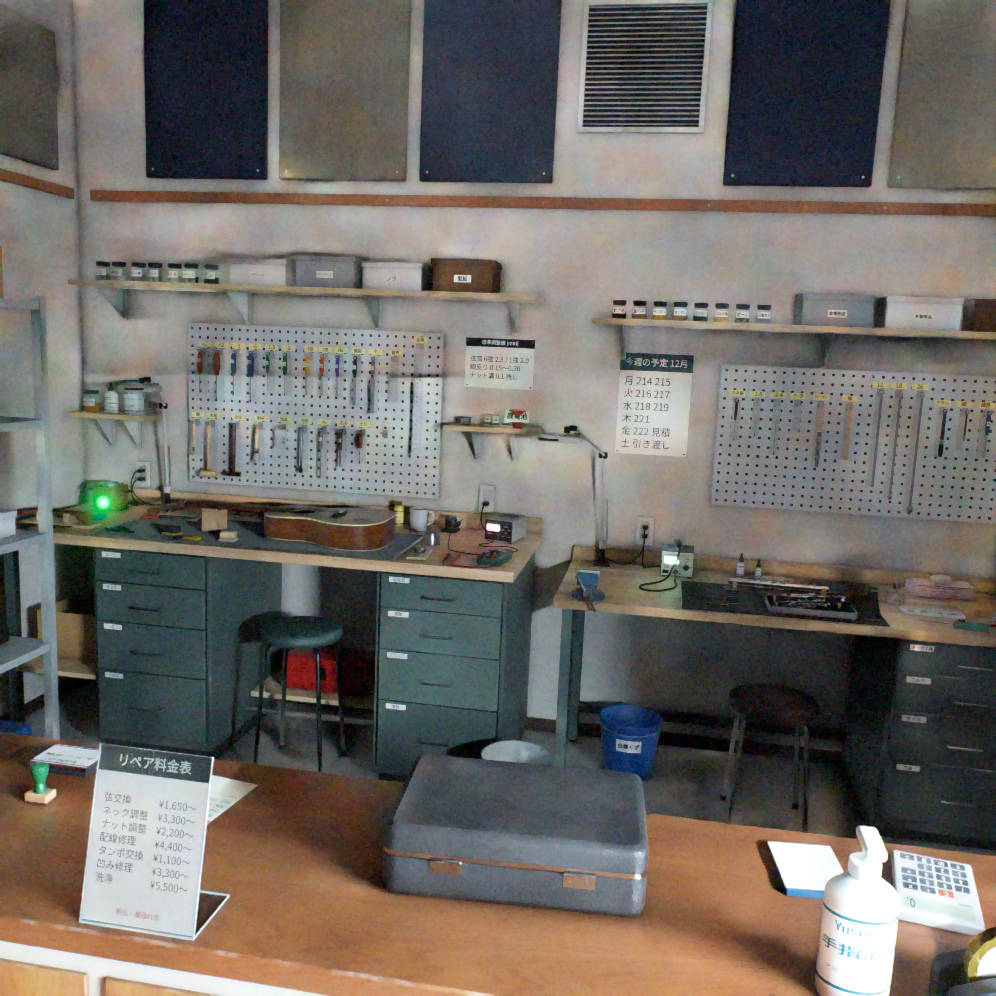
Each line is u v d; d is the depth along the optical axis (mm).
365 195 4038
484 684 3508
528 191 3931
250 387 4206
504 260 3991
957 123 3581
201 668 3710
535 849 1192
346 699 4058
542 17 3791
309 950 1116
